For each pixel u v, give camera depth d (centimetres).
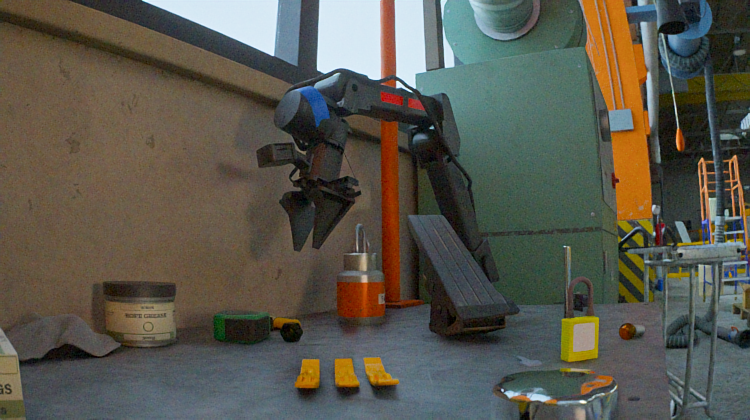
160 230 78.9
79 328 47.5
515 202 138.4
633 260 478.3
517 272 136.3
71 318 49.0
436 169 96.7
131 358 49.3
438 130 90.2
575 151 130.7
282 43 115.6
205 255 87.4
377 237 140.1
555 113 134.3
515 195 138.6
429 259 78.5
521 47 164.2
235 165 95.4
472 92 147.6
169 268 80.0
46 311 58.6
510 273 137.3
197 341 64.4
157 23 77.2
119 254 71.3
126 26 69.3
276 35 117.0
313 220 77.3
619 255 486.7
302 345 65.1
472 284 72.5
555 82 134.8
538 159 136.0
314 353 59.5
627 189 487.9
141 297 57.1
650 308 88.0
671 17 158.6
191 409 33.5
